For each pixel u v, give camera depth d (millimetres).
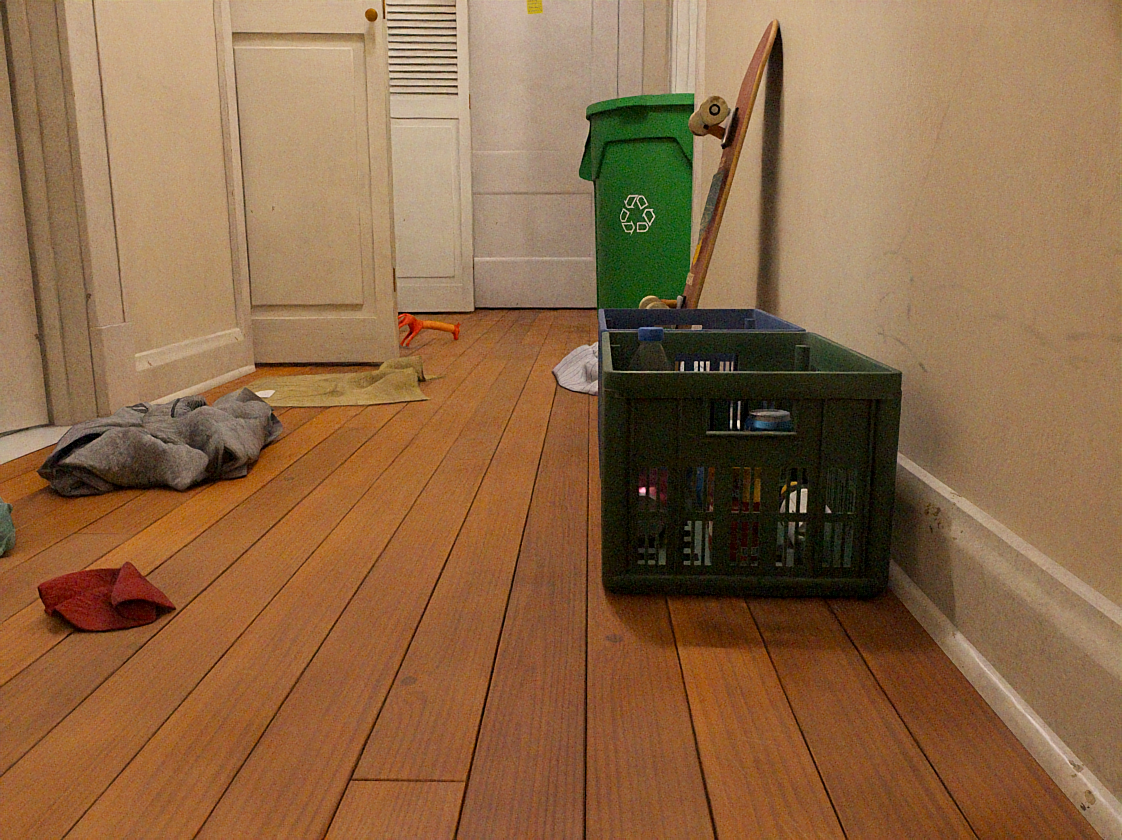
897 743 681
